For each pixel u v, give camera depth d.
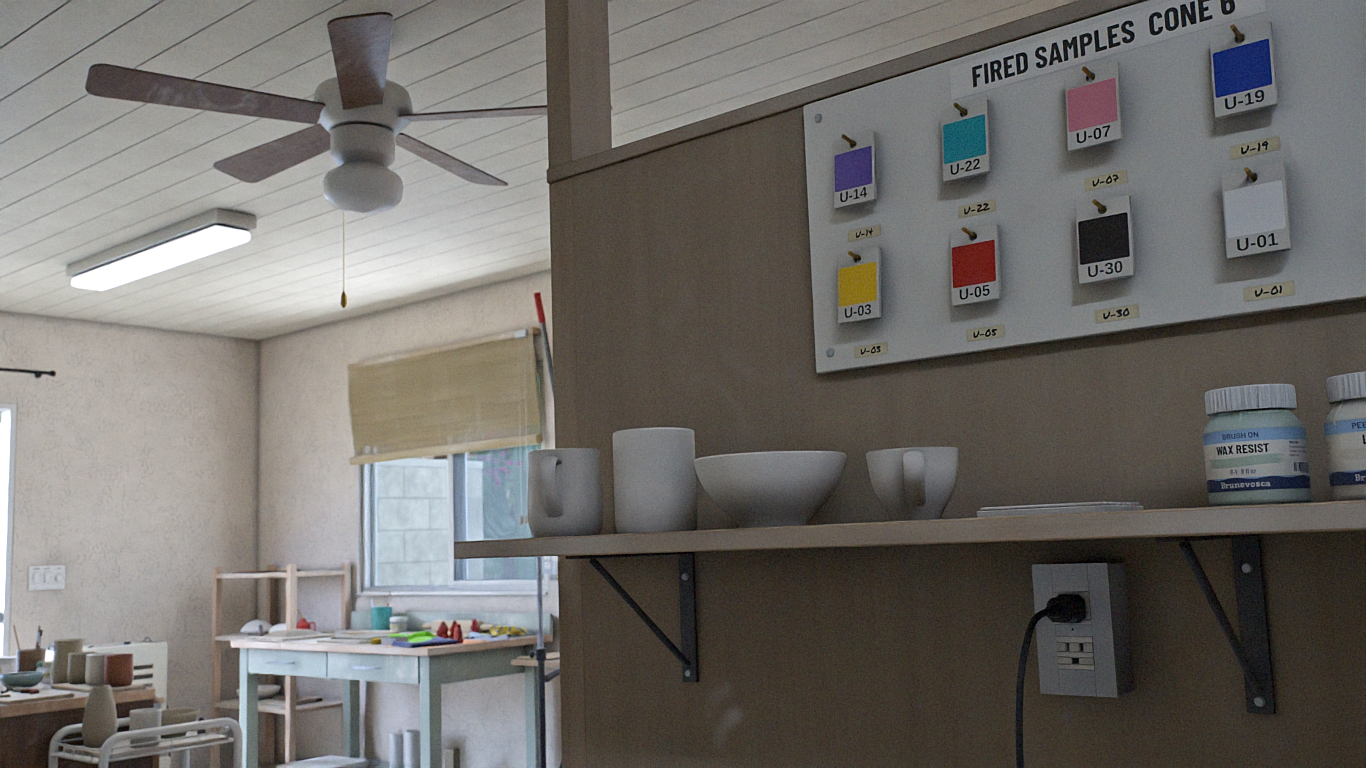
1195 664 1.068
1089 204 1.130
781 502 1.187
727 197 1.442
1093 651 1.081
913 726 1.237
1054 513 1.000
